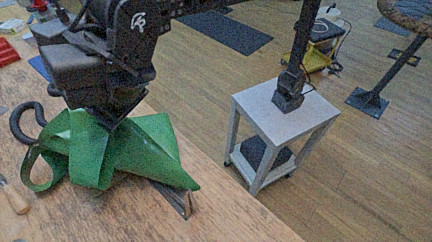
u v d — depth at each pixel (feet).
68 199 1.636
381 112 5.888
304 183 4.634
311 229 4.058
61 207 1.598
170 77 6.908
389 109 5.993
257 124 2.782
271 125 2.767
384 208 4.297
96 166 1.277
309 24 1.804
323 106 2.976
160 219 1.542
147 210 1.582
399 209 4.283
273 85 3.256
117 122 1.163
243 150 4.132
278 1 10.578
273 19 9.386
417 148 5.183
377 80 6.778
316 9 1.792
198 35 8.553
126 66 0.801
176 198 1.602
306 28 1.899
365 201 4.386
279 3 10.425
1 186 1.703
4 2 4.032
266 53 7.743
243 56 7.630
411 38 8.354
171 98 6.300
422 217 4.186
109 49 0.776
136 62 0.831
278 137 2.647
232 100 3.175
